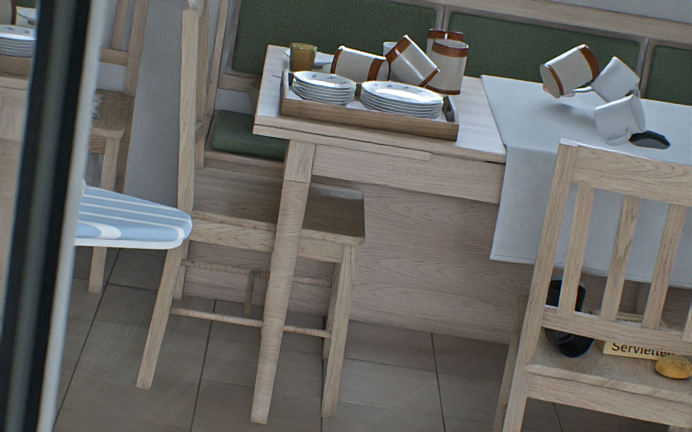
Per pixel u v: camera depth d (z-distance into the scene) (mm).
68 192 1196
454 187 4268
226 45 5464
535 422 4725
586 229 3654
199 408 4455
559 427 4720
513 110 4607
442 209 5123
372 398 4699
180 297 5155
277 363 4823
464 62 4669
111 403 4398
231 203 4505
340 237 4408
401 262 5162
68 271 1270
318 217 4513
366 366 4909
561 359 3820
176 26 5447
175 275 4441
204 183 4634
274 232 4423
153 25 5446
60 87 1193
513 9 5381
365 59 4494
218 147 5039
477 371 5012
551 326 3742
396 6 5360
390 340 5131
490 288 5184
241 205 4503
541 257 3686
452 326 5245
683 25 5399
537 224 4167
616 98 4670
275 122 4140
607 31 5421
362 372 4862
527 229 4168
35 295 1230
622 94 4674
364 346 5051
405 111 4223
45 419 1256
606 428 4767
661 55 5402
